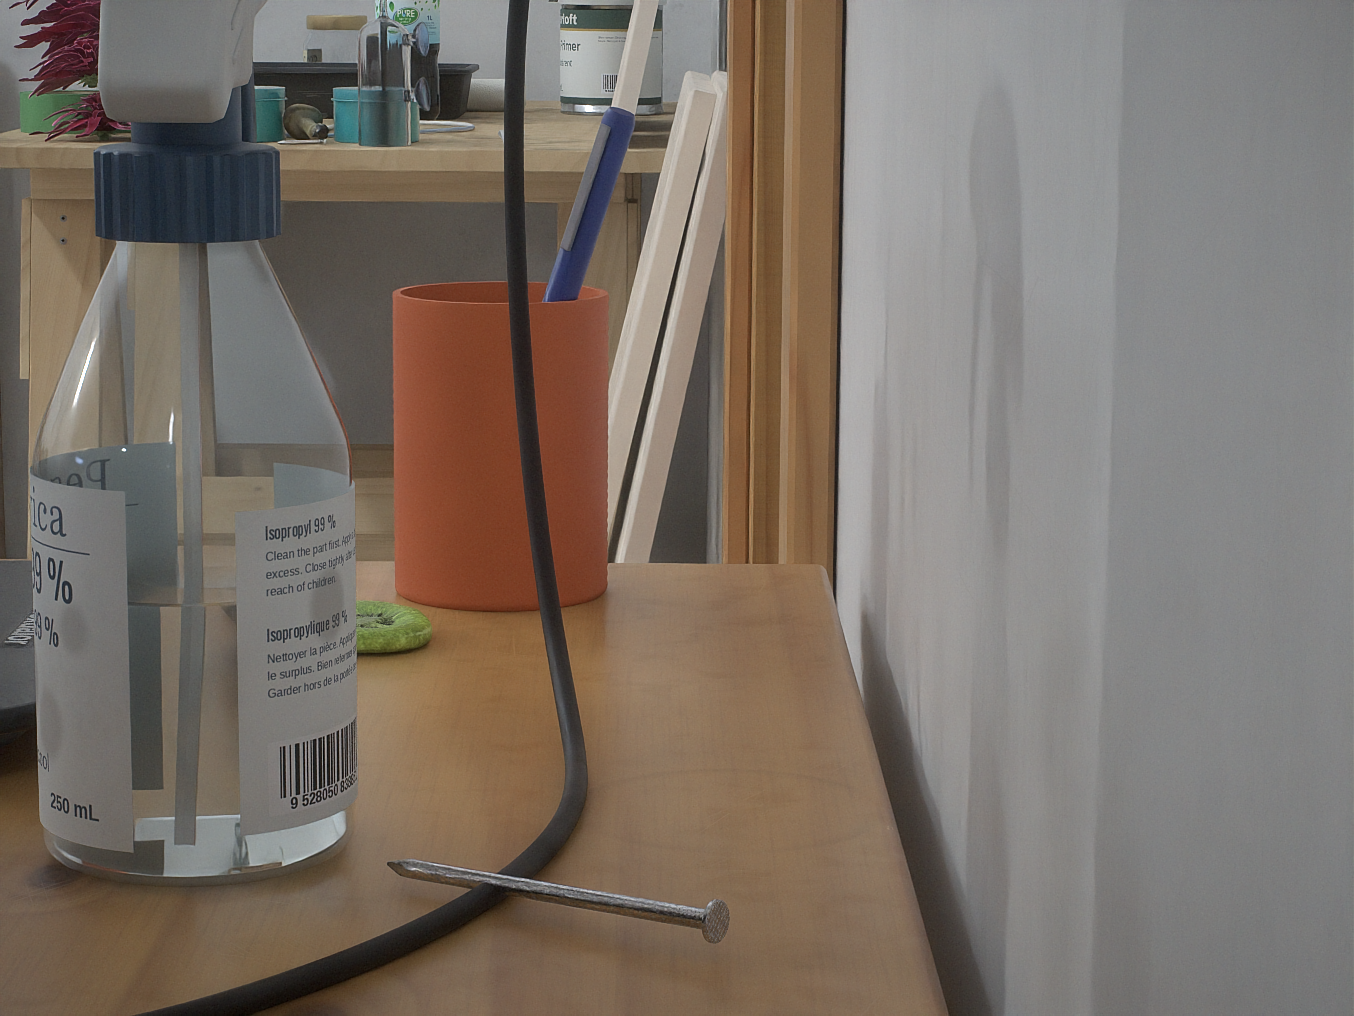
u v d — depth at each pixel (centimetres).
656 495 205.8
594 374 84.6
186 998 52.6
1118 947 40.4
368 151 262.4
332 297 364.8
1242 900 31.9
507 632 81.7
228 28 56.4
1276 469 30.3
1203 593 34.3
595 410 84.9
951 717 63.2
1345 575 27.2
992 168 56.2
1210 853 33.7
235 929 56.4
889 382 80.7
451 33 359.5
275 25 359.2
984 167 57.6
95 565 57.6
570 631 81.9
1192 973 34.8
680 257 218.6
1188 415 35.3
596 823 63.6
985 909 56.5
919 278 71.7
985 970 56.5
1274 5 30.5
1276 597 30.2
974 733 58.7
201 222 57.7
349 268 364.2
